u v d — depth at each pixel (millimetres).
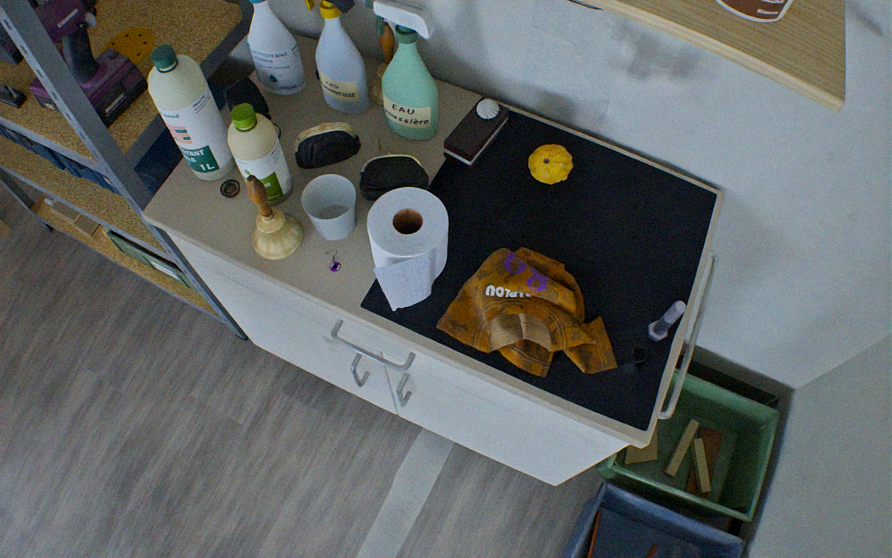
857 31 619
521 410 975
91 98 898
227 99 994
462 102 1051
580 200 968
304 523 1491
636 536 1478
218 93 1246
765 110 810
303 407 1623
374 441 1588
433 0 930
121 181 961
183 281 1585
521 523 1500
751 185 955
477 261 919
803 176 875
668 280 910
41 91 932
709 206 968
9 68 1049
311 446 1578
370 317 880
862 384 1114
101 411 1597
